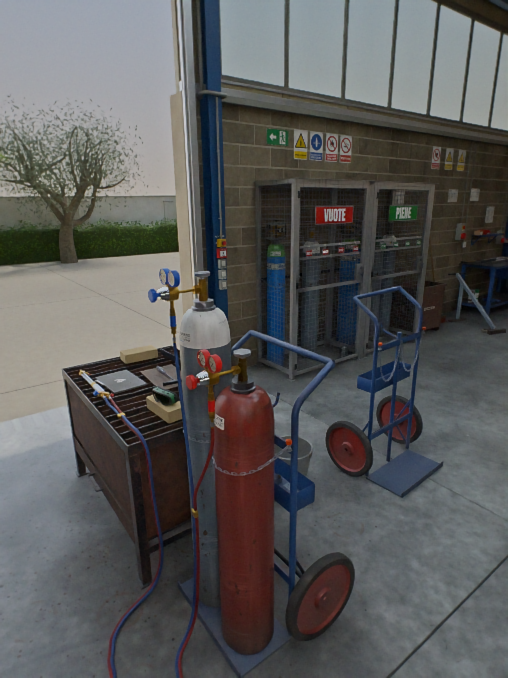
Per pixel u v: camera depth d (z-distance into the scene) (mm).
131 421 2146
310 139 4761
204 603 1993
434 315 6222
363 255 4801
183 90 3766
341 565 1850
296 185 4002
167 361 2899
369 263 4897
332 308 5456
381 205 5685
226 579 1688
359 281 4864
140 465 1958
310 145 4781
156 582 2063
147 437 1982
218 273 4260
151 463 1991
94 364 2885
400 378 2989
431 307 6121
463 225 6904
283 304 4473
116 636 1861
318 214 4250
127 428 2064
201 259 4169
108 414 2212
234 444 1477
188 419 1726
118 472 2135
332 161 5030
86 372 2684
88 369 2798
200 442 1721
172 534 2179
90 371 2738
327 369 1572
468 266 7122
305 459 2741
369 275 4942
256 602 1692
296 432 1547
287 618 1716
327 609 1871
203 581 1950
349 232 5230
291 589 1763
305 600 1751
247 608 1692
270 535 1653
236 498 1542
